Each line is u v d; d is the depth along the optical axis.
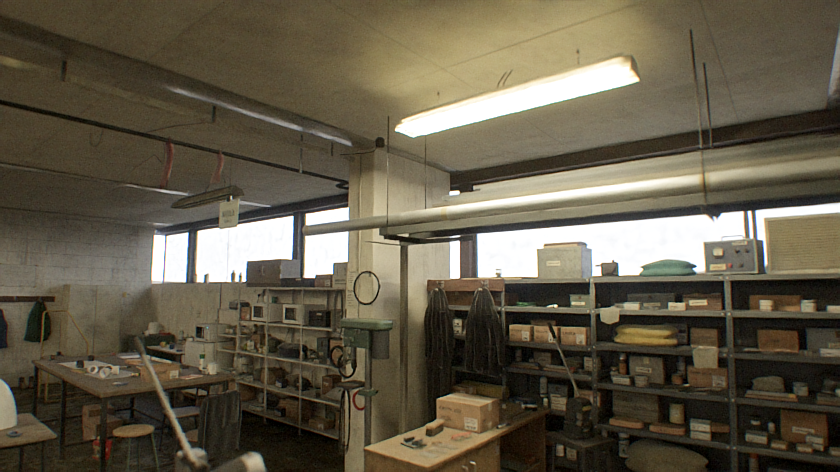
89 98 3.275
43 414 6.539
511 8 2.215
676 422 3.637
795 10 2.163
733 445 3.072
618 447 4.017
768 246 3.167
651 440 3.636
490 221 3.069
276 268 6.686
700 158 2.398
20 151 4.520
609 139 4.180
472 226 3.153
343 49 2.635
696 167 2.375
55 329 8.856
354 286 4.430
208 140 4.246
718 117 3.581
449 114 3.003
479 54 2.708
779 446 2.950
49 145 4.348
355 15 2.297
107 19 2.281
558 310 3.947
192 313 9.041
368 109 3.548
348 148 4.524
